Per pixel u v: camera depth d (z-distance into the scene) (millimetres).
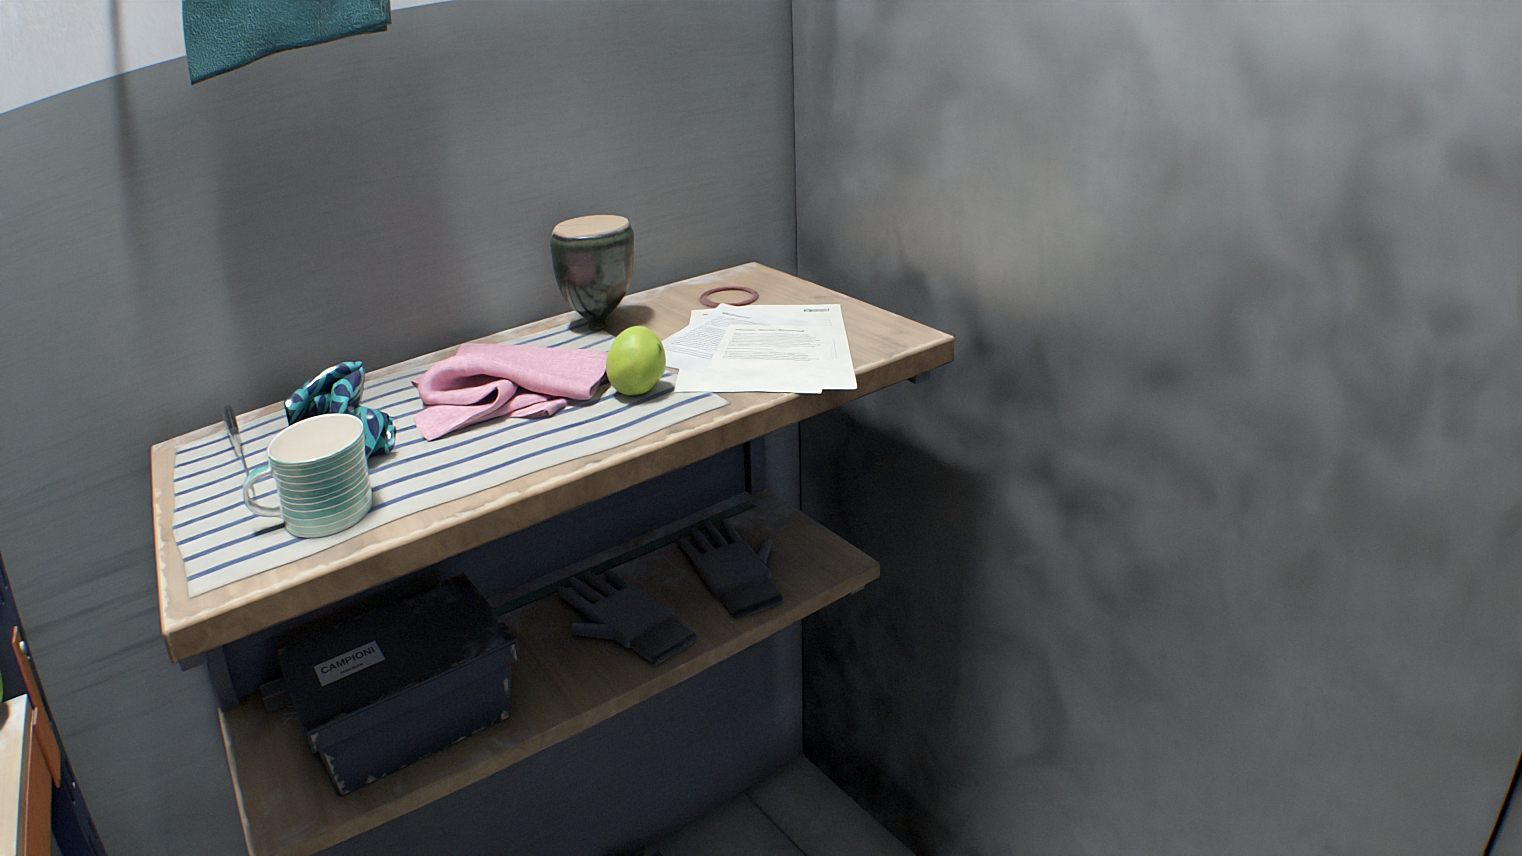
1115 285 1116
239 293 1079
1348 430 885
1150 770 1208
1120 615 1210
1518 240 676
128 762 1085
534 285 1350
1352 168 821
